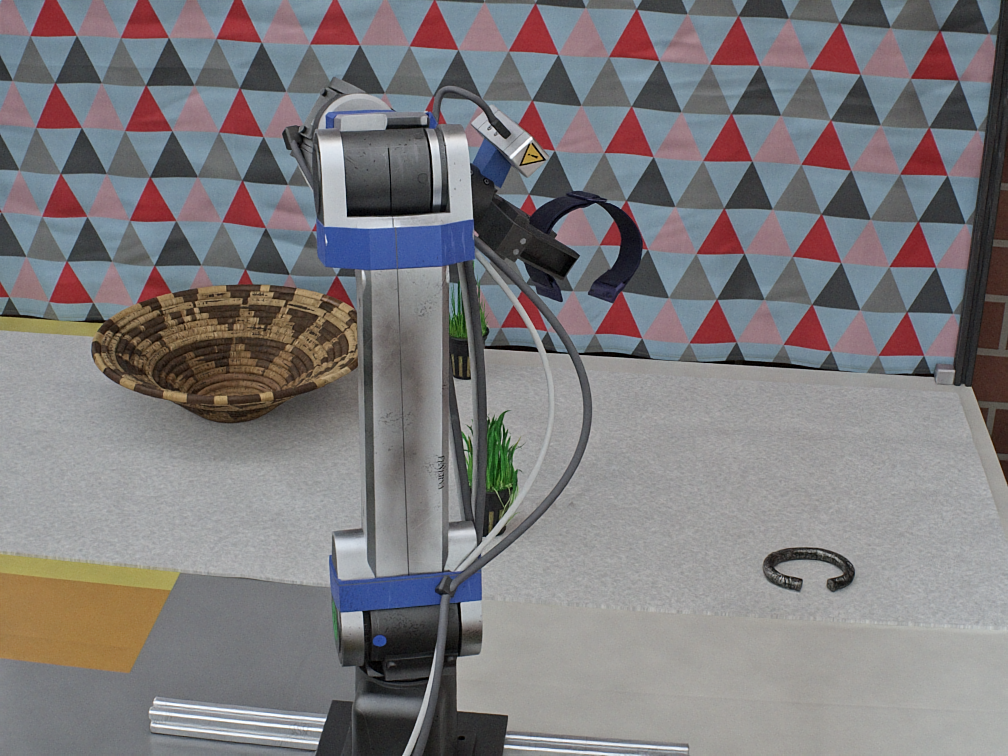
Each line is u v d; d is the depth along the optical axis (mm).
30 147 1783
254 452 1573
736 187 1730
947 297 1755
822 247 1744
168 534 1427
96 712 1191
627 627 1323
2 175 1804
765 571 1387
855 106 1677
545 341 1821
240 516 1460
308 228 1787
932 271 1744
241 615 1321
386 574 1033
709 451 1598
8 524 1430
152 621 1307
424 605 1037
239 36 1715
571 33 1679
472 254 1000
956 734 1193
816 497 1522
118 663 1251
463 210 997
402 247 967
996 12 1628
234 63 1729
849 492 1532
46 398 1660
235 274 1828
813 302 1771
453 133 1007
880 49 1650
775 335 1796
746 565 1408
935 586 1380
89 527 1432
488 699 1228
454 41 1696
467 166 998
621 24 1676
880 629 1325
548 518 1475
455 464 1096
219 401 1503
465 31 1690
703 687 1248
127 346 1638
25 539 1408
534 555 1416
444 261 976
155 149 1772
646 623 1329
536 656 1282
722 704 1228
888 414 1685
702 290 1772
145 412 1641
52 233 1818
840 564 1399
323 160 982
